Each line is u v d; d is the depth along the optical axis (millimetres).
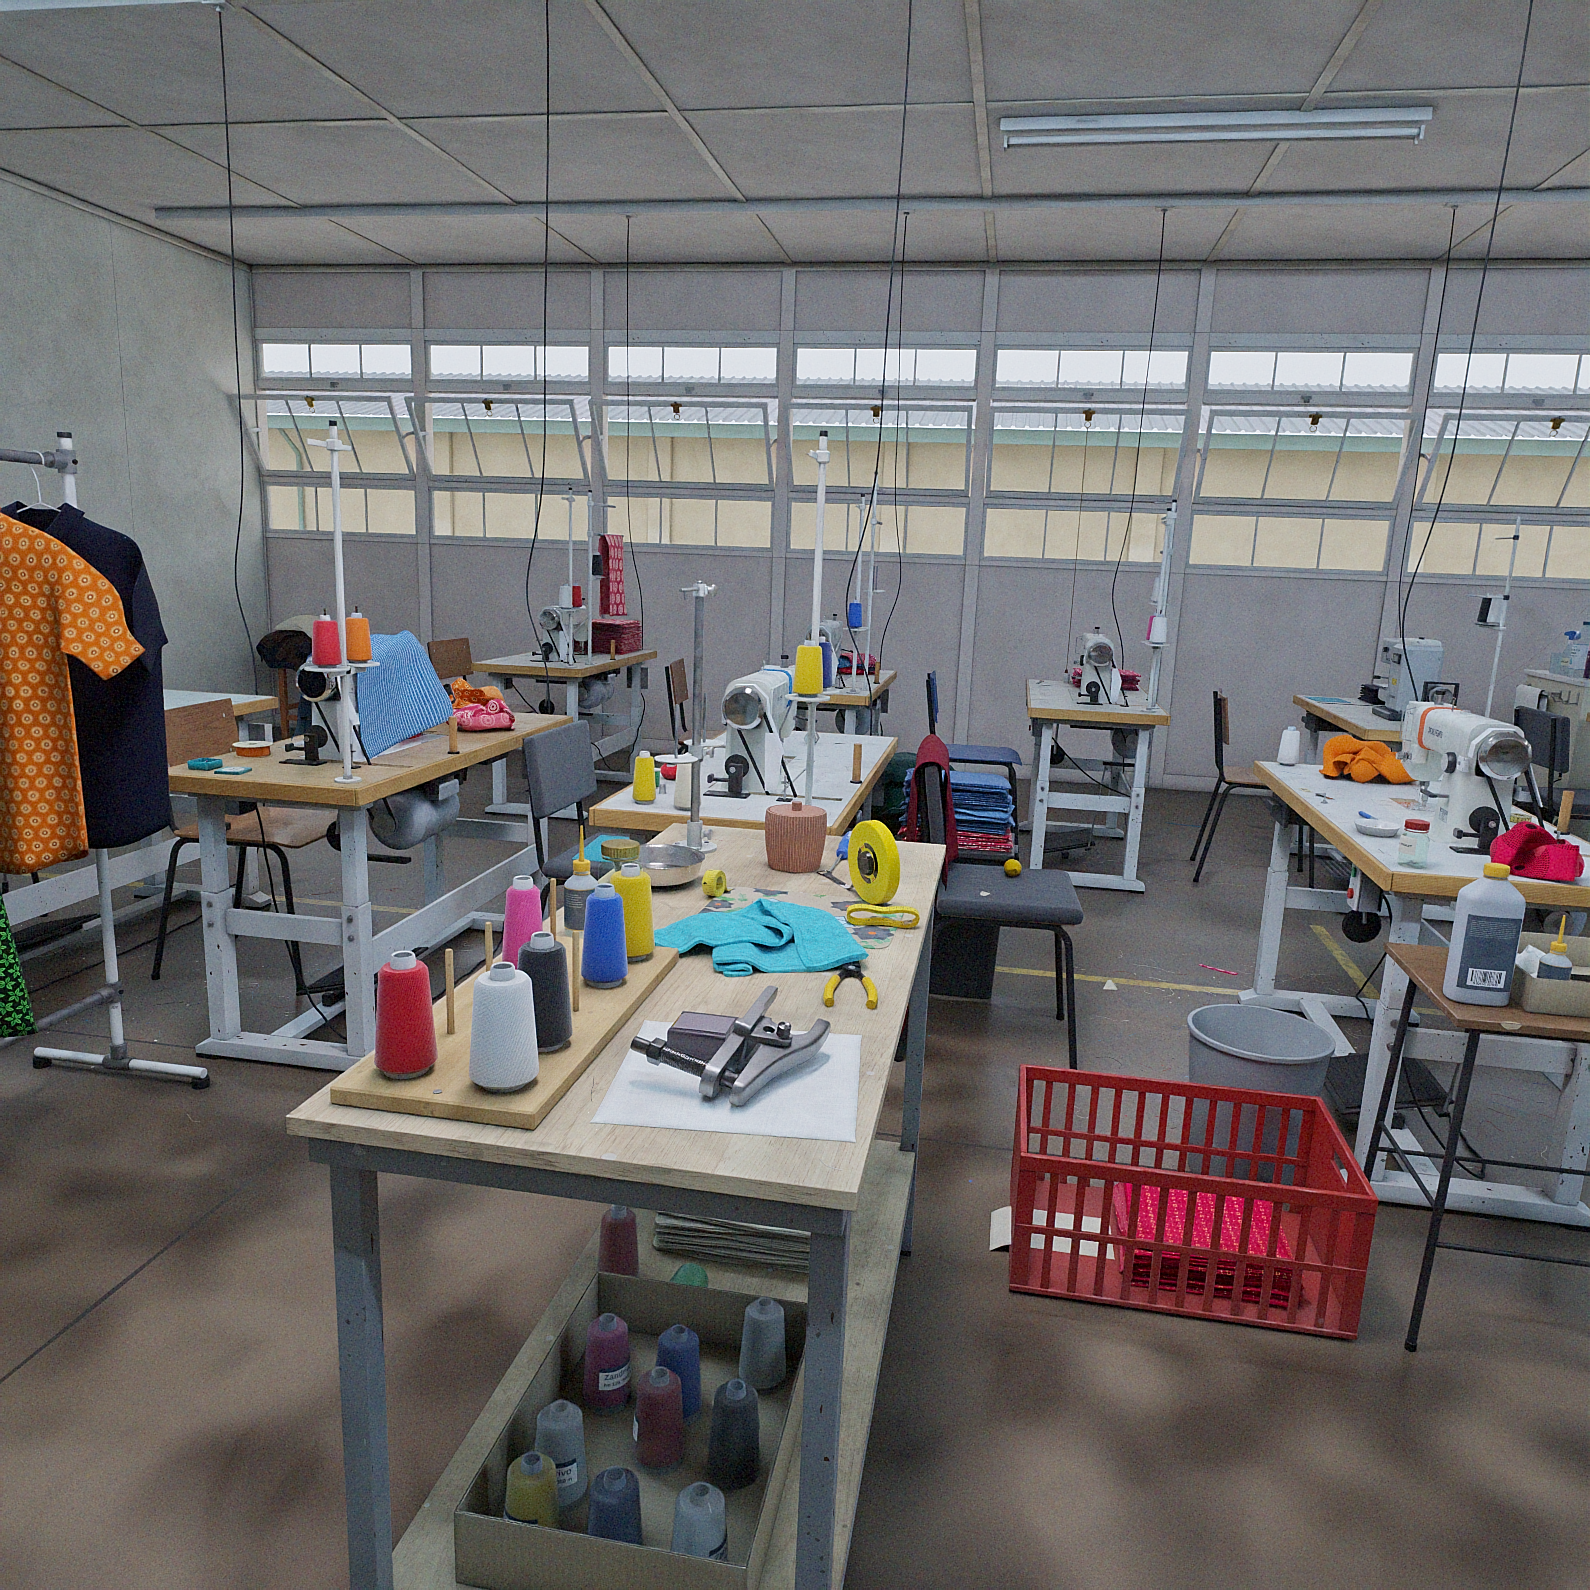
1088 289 6687
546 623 5738
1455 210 5483
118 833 2606
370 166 5458
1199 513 6817
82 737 2577
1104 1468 1747
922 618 7228
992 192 5484
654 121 4742
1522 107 4264
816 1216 992
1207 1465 1760
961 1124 2796
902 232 6216
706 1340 1647
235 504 7614
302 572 7930
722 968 1453
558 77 4334
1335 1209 2010
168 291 6884
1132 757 4989
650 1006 1344
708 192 5653
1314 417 6326
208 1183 2417
